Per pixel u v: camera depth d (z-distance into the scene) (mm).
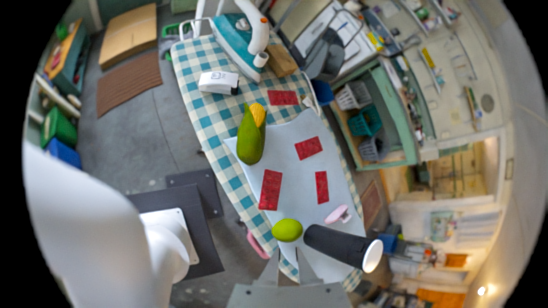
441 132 1237
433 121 1284
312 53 1014
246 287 123
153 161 833
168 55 725
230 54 329
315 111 451
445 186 2669
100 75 513
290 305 98
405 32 1024
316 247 319
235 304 94
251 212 317
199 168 1015
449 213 1303
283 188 365
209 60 314
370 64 1166
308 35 1325
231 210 1084
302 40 1449
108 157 607
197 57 297
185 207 253
